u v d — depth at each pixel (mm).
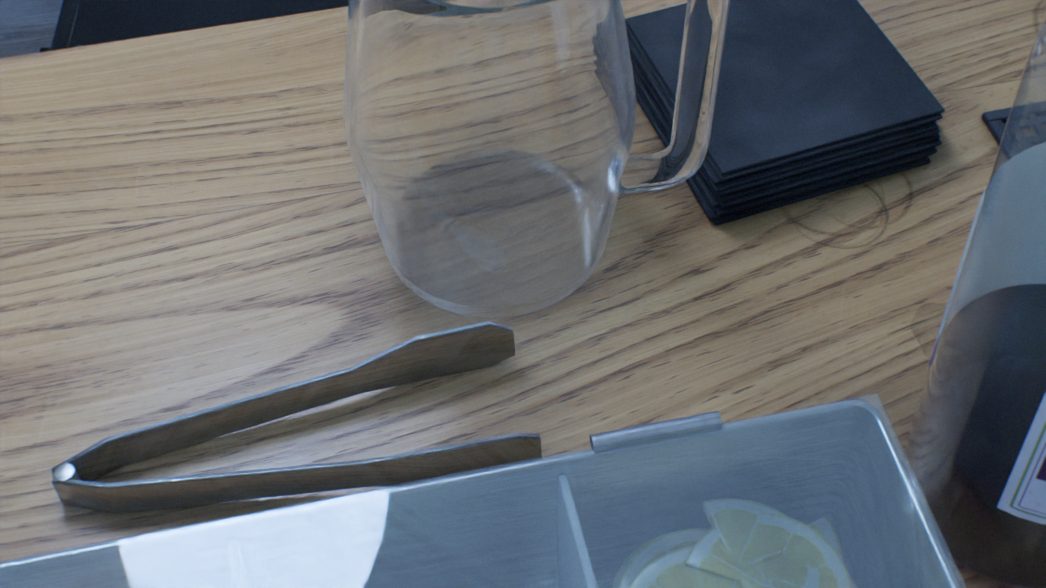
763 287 591
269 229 616
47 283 599
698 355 570
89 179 636
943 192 623
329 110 661
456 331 548
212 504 531
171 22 1434
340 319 584
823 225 612
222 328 582
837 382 561
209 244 611
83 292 595
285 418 554
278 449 545
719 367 566
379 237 612
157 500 525
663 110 630
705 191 608
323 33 695
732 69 629
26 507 531
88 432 551
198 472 539
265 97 667
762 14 652
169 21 1435
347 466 519
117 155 645
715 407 554
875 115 610
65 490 522
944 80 667
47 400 561
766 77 625
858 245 605
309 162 640
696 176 613
